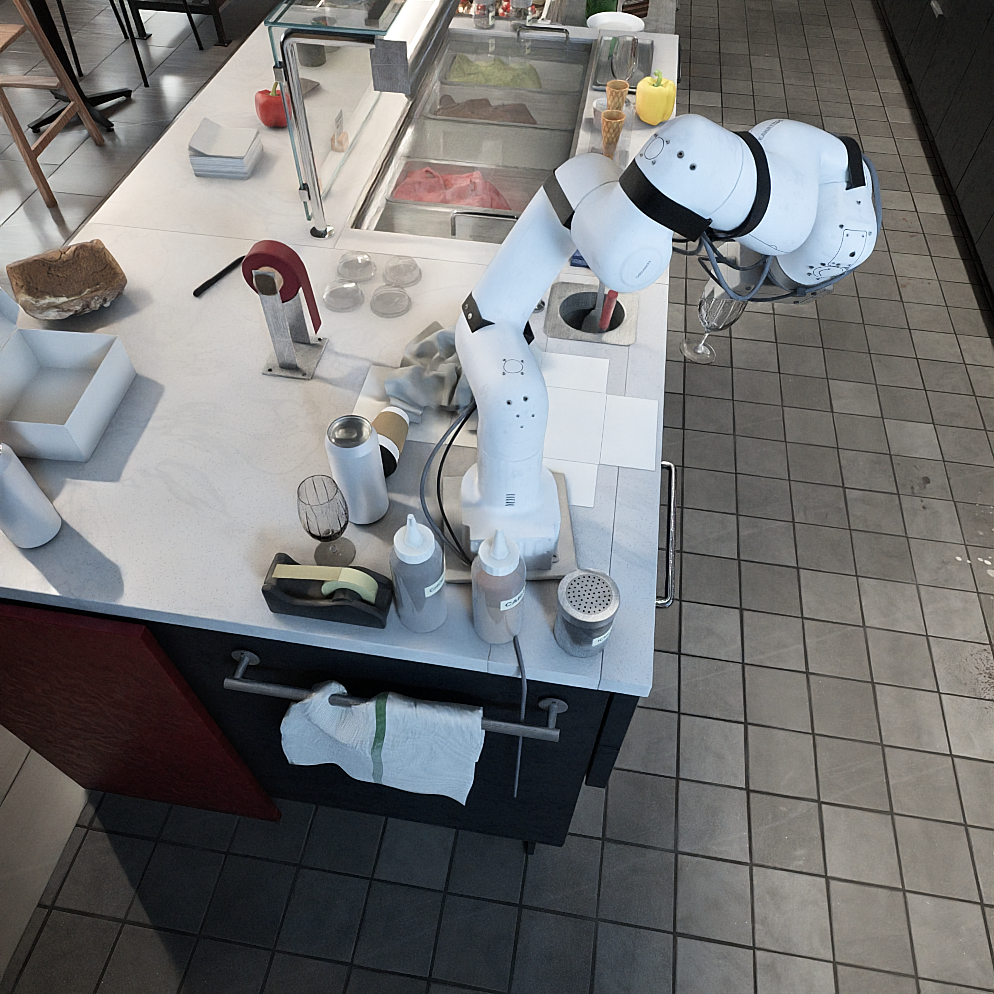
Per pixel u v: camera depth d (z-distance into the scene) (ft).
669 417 7.934
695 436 7.770
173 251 4.702
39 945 4.953
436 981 4.861
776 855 5.339
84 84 12.345
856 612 6.539
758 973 4.903
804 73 12.917
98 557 3.325
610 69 6.232
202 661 3.547
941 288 9.336
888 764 5.740
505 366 2.689
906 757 5.774
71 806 5.482
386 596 3.140
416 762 3.495
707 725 5.912
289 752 3.703
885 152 11.332
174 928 5.020
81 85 12.323
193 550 3.353
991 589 6.698
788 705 6.017
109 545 3.364
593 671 3.025
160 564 3.307
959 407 8.073
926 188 10.731
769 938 5.026
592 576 2.935
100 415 3.728
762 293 2.995
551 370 4.081
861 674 6.187
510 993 4.826
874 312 9.027
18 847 5.310
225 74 6.187
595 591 2.894
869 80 12.783
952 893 5.207
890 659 6.275
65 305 4.143
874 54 13.410
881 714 5.980
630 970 4.905
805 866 5.297
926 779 5.675
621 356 4.164
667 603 3.503
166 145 5.485
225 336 4.225
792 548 6.938
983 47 9.771
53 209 10.136
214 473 3.623
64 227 9.887
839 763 5.742
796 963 4.941
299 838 5.371
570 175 2.499
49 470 3.622
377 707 3.193
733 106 12.166
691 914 5.107
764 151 2.274
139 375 4.026
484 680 3.220
